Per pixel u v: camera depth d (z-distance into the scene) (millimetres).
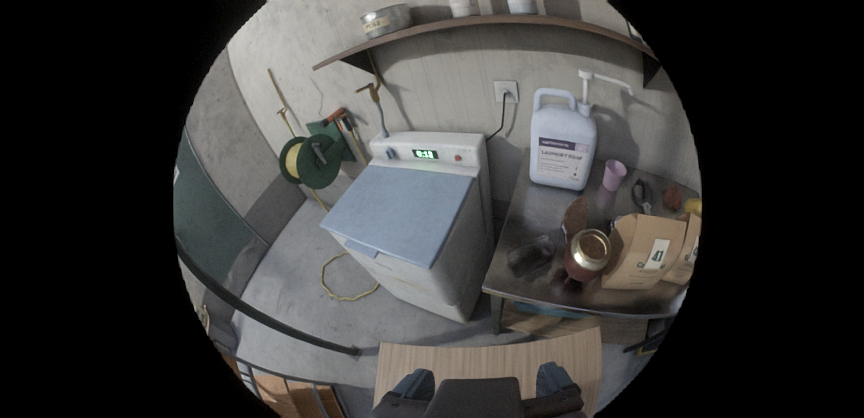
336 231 726
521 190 632
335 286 1512
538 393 98
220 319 1205
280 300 1497
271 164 1888
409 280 780
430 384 121
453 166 812
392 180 838
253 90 1201
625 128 512
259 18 572
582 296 386
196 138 935
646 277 284
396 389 95
